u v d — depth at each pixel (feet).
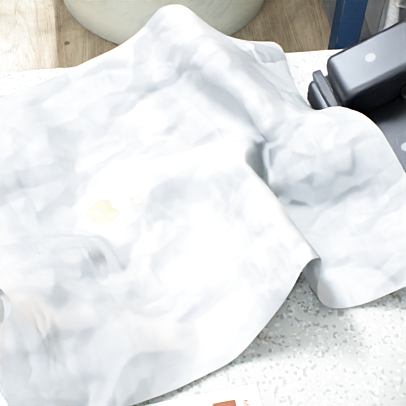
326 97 2.052
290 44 4.923
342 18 4.402
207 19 4.738
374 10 4.474
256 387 1.687
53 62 4.780
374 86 1.960
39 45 4.862
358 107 1.999
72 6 4.939
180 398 1.668
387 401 1.680
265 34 4.970
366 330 1.776
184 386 1.688
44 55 4.813
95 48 4.859
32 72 2.221
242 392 1.679
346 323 1.785
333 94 2.052
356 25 4.454
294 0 5.167
